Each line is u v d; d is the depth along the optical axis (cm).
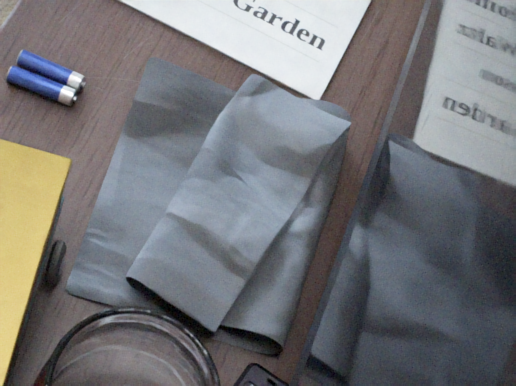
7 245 43.7
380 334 30.3
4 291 42.6
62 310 49.9
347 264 43.1
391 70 63.4
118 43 58.9
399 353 26.8
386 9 66.0
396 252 33.6
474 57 34.9
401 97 49.7
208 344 51.1
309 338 44.6
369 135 60.4
